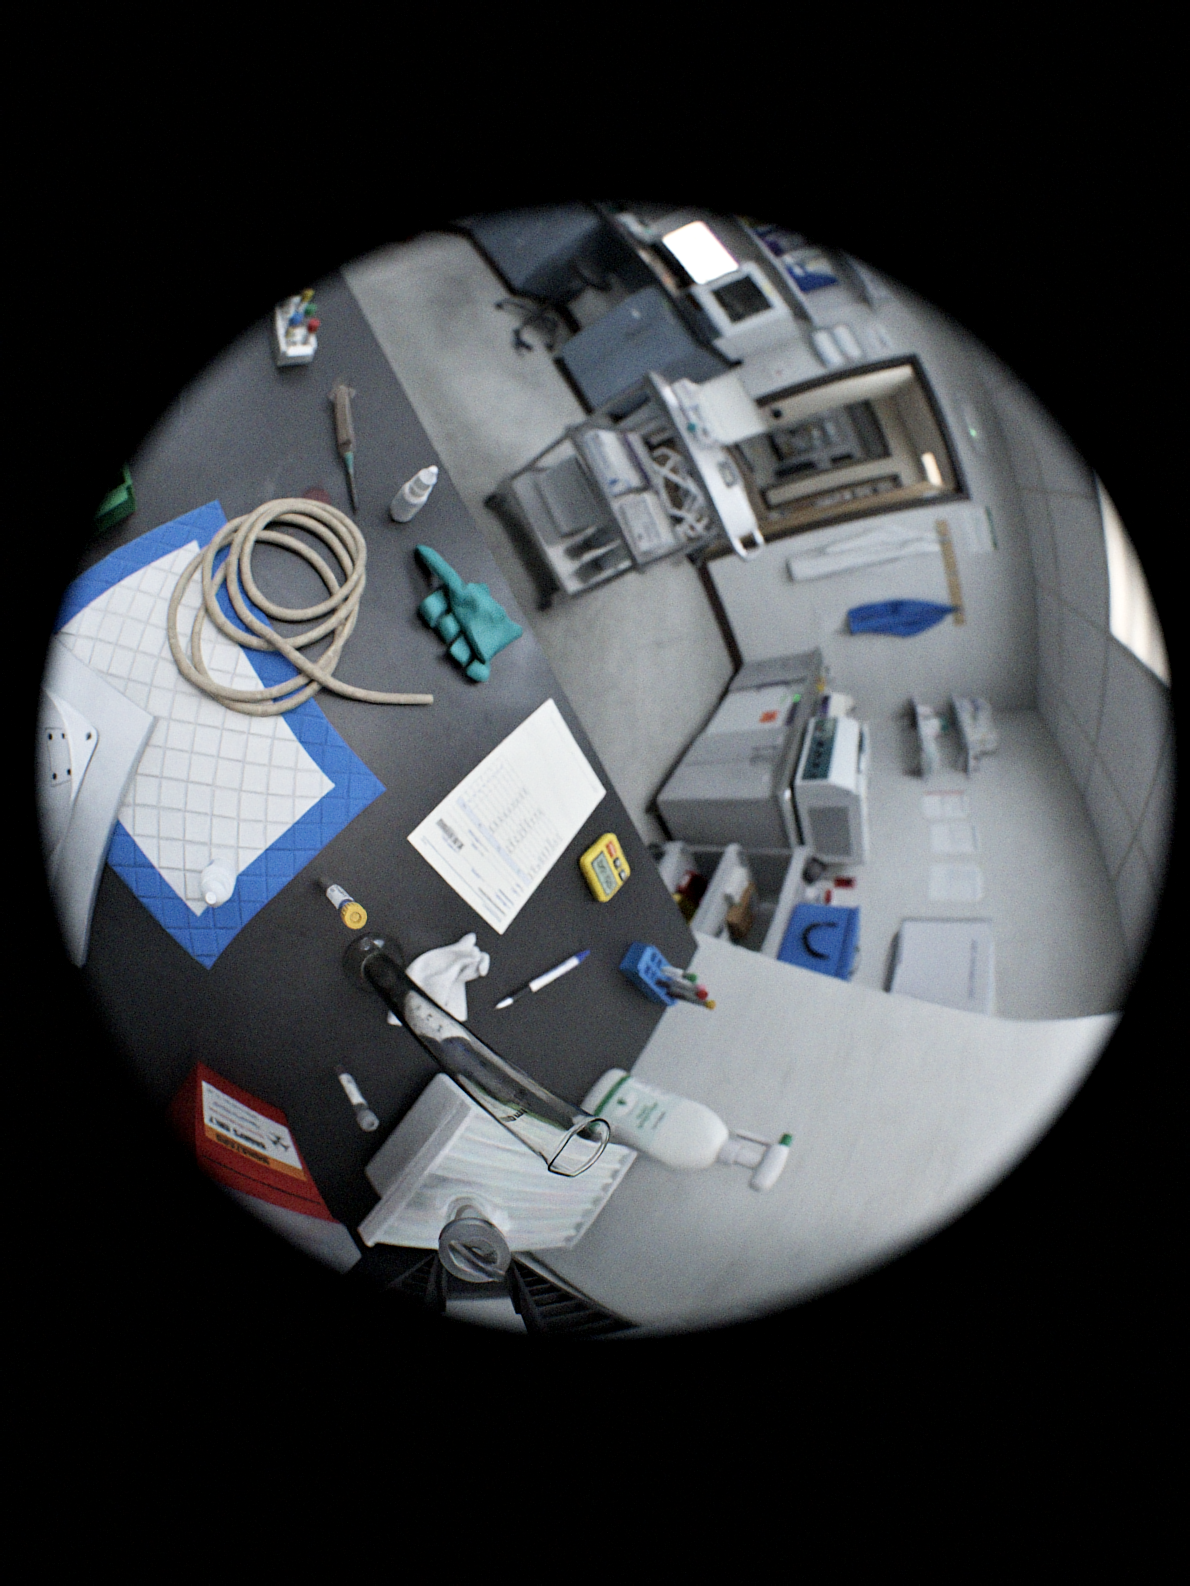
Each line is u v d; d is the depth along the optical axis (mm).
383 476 286
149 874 148
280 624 233
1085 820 1074
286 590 234
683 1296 206
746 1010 604
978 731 1849
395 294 850
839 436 5855
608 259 1201
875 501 1886
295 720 244
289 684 234
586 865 455
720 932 1652
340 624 265
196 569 171
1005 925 1083
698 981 701
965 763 1836
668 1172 403
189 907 169
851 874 1798
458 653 345
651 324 1292
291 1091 193
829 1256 191
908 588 2014
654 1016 570
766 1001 601
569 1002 439
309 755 253
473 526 369
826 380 1430
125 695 132
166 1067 117
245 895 205
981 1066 300
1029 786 1467
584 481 1247
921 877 1542
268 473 201
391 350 948
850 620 2330
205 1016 159
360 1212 187
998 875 1271
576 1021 445
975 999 950
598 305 1610
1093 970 636
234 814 206
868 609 2235
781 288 1082
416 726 326
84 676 102
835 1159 319
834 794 1573
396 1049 276
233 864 201
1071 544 824
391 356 957
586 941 468
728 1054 548
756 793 1681
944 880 1448
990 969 991
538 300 1575
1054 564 1066
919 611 1982
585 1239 328
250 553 197
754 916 1785
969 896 1302
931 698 2332
